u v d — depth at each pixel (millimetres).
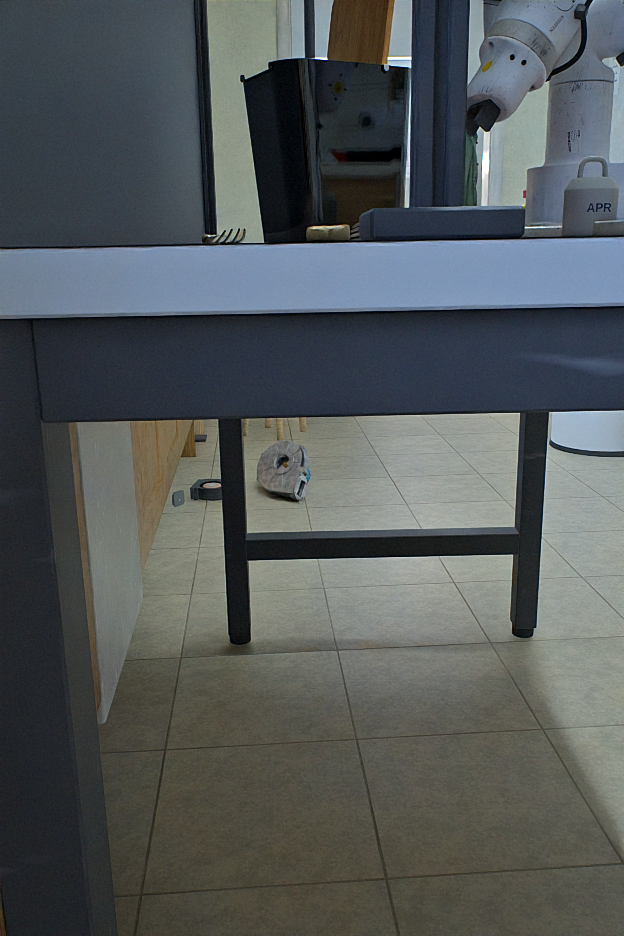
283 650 1632
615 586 1901
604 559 2062
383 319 330
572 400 339
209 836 1122
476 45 5971
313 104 1066
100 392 336
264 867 1065
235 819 1155
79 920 403
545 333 332
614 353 334
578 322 331
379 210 319
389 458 3066
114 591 1299
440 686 1489
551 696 1449
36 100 517
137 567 1549
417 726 1368
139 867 1069
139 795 1209
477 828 1128
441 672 1537
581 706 1416
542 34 830
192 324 329
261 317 329
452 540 1607
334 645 1649
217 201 3820
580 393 338
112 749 1321
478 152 6164
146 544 1698
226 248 312
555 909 989
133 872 1061
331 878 1044
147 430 1785
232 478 1568
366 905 1000
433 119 329
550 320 331
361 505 2524
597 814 1150
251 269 314
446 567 2031
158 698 1468
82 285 315
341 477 2830
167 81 1069
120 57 776
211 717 1405
